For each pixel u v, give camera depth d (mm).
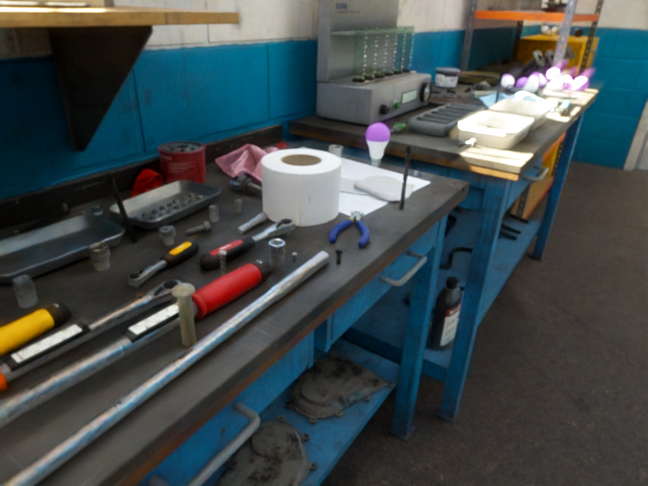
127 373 527
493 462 1427
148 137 1086
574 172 4040
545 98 1979
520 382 1738
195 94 1163
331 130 1375
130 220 840
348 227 890
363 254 796
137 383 514
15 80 826
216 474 1095
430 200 1028
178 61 1095
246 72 1287
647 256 2678
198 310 603
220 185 1069
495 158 1158
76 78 864
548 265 2545
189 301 543
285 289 664
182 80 1119
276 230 817
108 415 450
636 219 3157
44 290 668
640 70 3826
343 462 1410
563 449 1478
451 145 1254
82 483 406
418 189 1088
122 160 1050
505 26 3190
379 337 1629
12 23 514
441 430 1529
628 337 2001
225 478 1065
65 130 923
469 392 1684
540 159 1518
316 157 931
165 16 666
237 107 1297
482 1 2670
